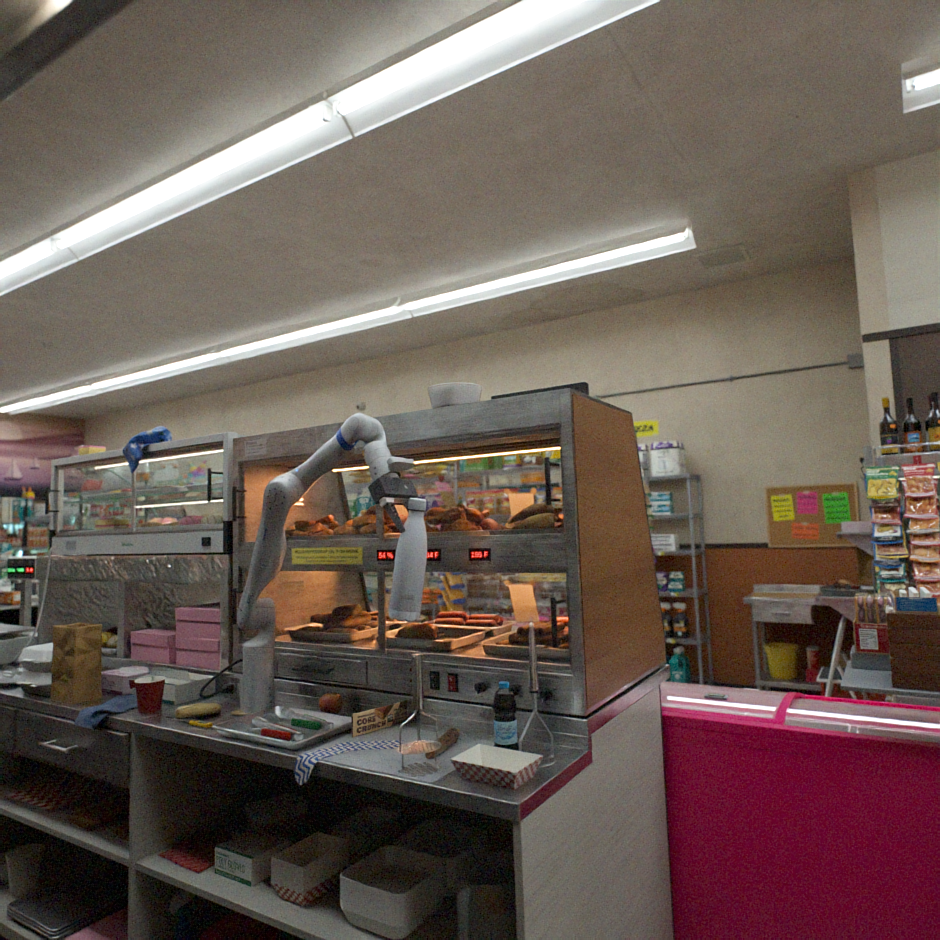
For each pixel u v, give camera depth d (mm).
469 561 1796
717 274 5475
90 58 2794
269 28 2661
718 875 1993
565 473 1663
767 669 5270
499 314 6319
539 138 3475
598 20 2518
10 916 2348
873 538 3091
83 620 3117
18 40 765
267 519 1900
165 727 1895
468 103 3170
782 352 5437
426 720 1839
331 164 3656
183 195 3778
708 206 4287
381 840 1918
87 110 3130
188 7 2542
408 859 1723
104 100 3063
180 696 2166
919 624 1687
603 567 1765
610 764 1694
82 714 2095
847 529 3951
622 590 1873
